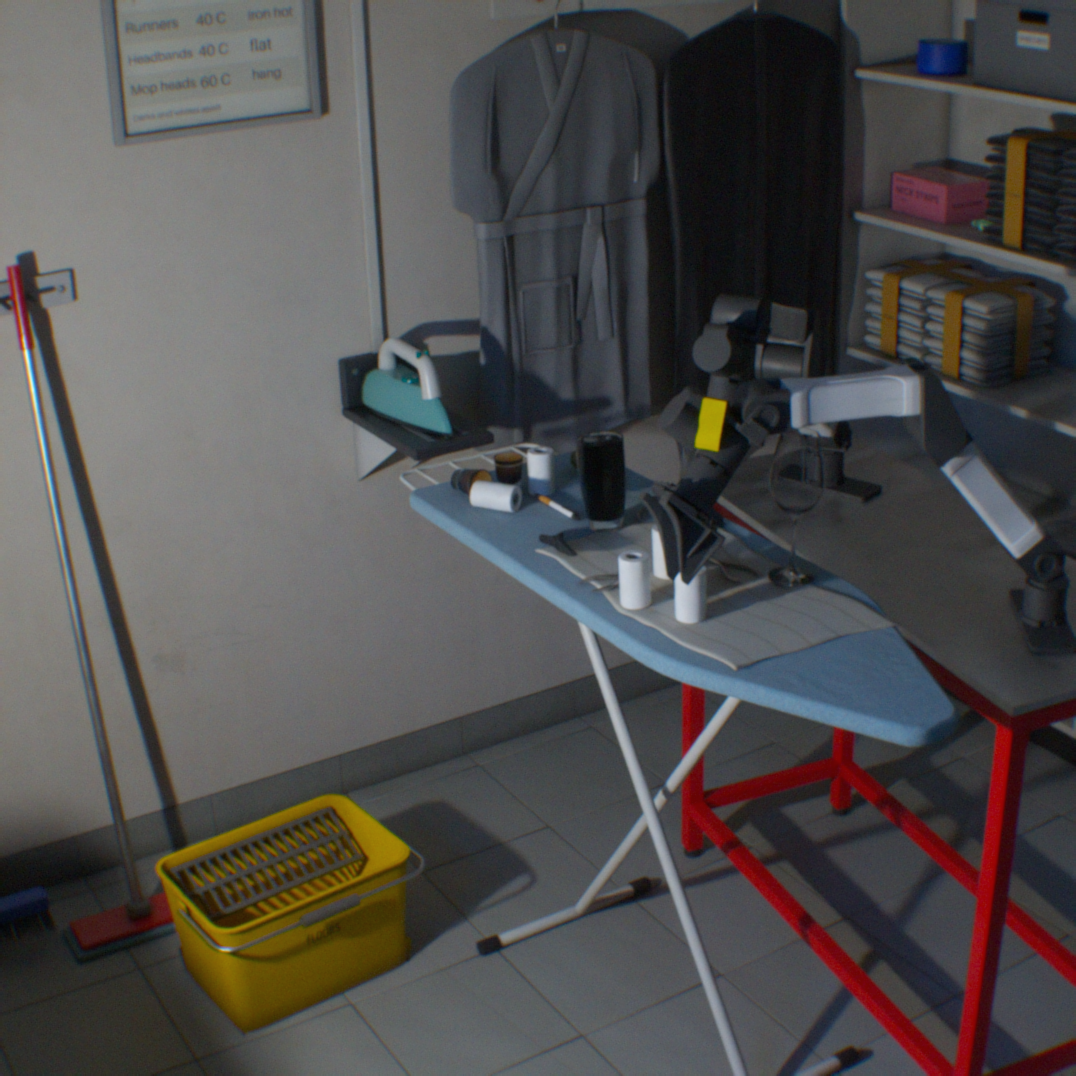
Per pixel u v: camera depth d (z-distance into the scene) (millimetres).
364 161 3071
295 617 3329
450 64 3117
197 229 2953
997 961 2286
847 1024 2762
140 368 2980
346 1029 2794
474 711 3655
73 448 2958
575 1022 2800
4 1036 2767
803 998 2835
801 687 2102
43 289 2816
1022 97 3177
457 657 3581
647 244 3386
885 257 3826
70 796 3177
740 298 2334
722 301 2339
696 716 3131
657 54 3360
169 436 3055
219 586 3213
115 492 3031
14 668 3029
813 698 2074
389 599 3438
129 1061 2712
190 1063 2709
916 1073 2632
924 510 2745
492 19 3117
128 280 2913
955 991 2827
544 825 3393
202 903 2841
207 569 3187
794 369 2543
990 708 2163
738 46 3355
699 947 2594
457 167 3105
